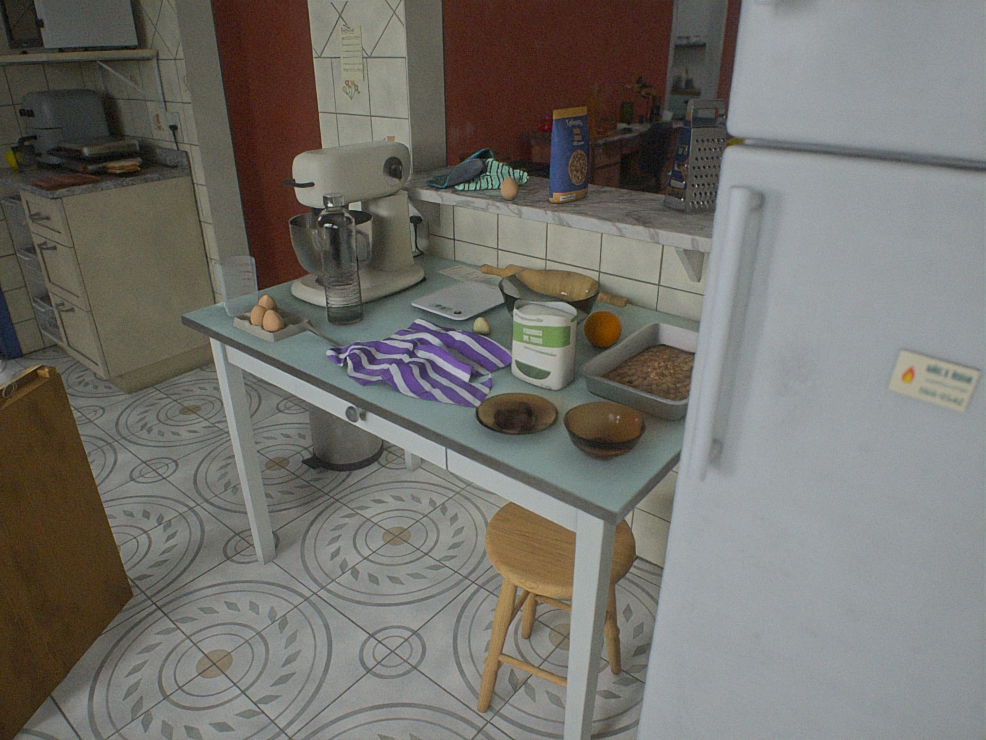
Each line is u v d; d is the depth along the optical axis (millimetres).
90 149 2578
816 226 654
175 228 2769
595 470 987
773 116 644
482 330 1430
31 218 2505
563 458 1017
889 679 771
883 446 686
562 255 1712
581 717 1178
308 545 1963
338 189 1522
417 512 2101
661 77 5808
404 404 1170
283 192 3221
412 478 2265
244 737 1407
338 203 1388
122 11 2495
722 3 6378
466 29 3850
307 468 2320
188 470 2309
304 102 3169
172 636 1653
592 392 1193
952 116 551
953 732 741
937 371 624
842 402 698
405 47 1802
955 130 554
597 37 4890
